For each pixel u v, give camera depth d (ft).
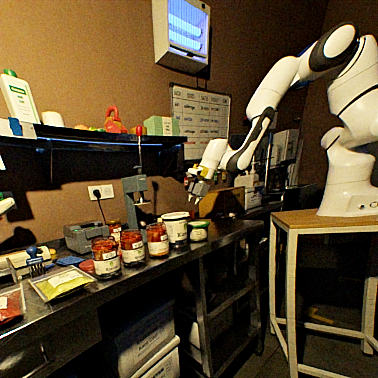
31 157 3.417
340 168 3.155
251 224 3.507
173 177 5.439
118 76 4.170
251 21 6.368
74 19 3.650
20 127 2.589
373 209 3.133
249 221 3.746
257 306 4.079
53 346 1.745
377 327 5.045
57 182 3.679
